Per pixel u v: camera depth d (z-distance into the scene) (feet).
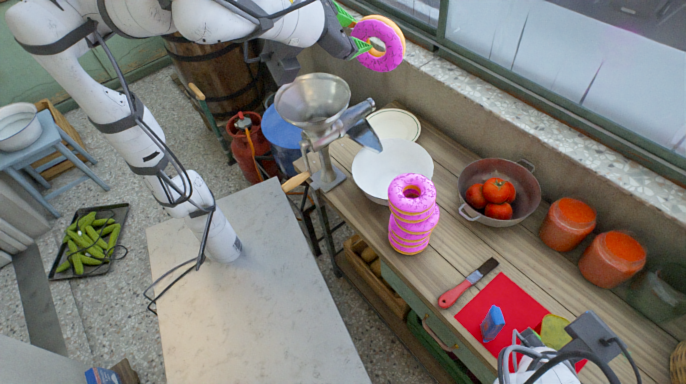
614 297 2.746
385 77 4.287
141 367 5.320
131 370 5.048
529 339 2.104
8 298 6.192
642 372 2.443
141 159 2.382
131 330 5.664
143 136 2.291
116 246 6.517
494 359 2.571
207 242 3.263
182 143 8.087
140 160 2.387
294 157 4.775
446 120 3.838
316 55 5.365
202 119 8.116
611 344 1.775
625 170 2.623
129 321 5.753
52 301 6.078
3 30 7.513
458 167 3.618
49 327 5.798
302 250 3.598
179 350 3.132
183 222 3.933
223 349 3.103
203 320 3.269
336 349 3.019
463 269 2.985
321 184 3.615
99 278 6.260
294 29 1.649
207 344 3.140
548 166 3.109
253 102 7.163
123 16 1.464
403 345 4.804
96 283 6.208
